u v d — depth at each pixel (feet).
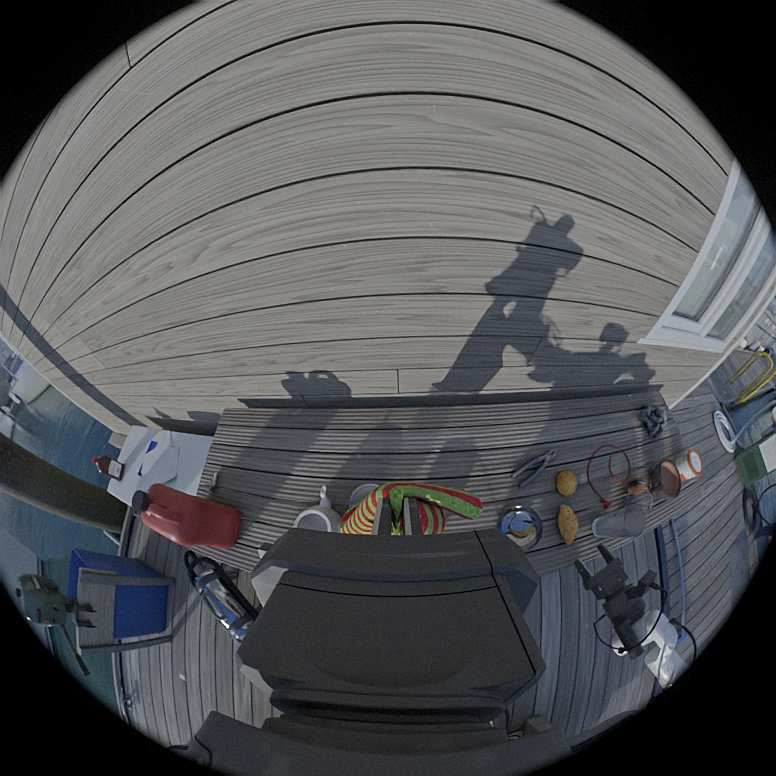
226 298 1.527
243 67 0.331
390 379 2.312
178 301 1.501
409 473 1.983
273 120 0.617
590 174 0.643
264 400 2.760
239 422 2.471
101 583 1.372
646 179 0.479
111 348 1.932
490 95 0.476
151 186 0.721
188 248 1.143
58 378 2.744
